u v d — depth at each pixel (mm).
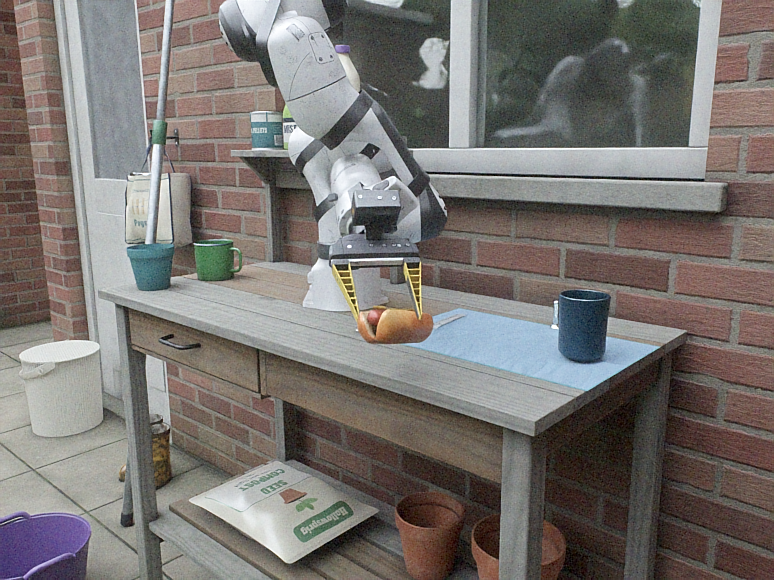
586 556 1470
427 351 1110
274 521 1588
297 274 1792
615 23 2721
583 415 1001
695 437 1266
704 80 1231
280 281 1693
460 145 1616
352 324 1281
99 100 3129
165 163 2386
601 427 1395
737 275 1172
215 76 2104
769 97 1097
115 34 3114
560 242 1390
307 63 1017
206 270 1691
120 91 3166
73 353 2811
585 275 1364
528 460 878
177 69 2240
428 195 1122
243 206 2114
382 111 1083
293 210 1953
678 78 2593
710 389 1234
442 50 2924
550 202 1354
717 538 1270
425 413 1005
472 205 1524
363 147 1288
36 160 3150
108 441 2739
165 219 2205
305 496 1694
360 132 1073
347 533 1680
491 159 1564
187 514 1772
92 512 2208
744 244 1156
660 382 1223
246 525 1614
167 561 1945
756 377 1178
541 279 1434
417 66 2816
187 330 1434
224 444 2421
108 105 3163
